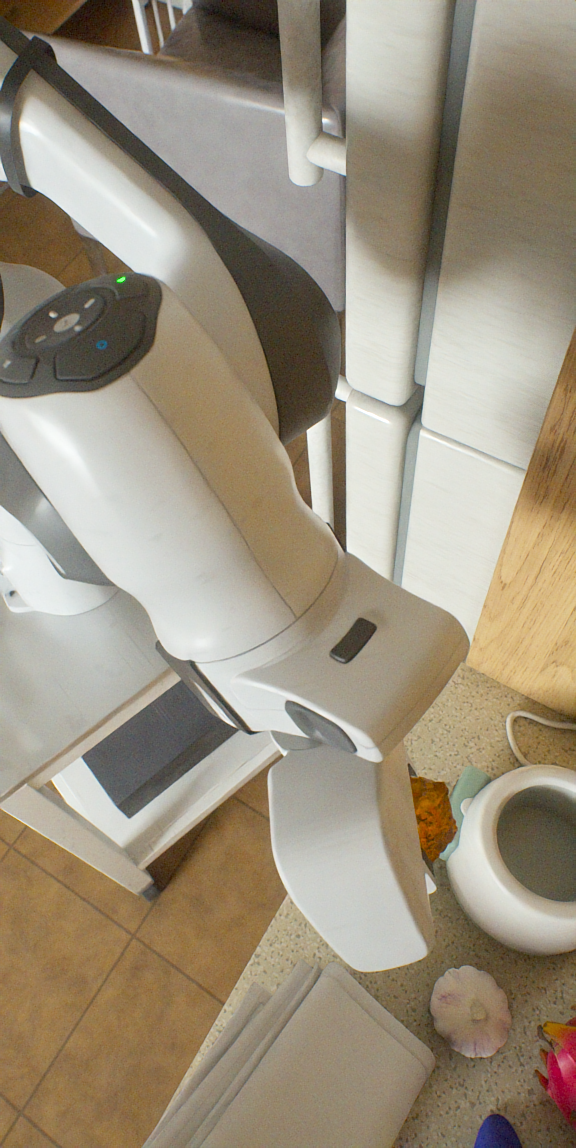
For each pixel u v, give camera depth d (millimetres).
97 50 1630
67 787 1522
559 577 611
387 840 333
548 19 352
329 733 325
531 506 563
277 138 1575
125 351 276
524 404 525
